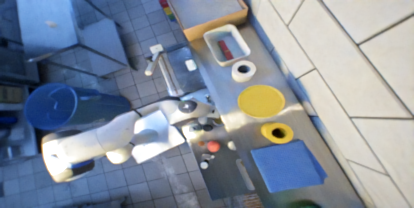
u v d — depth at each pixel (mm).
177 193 1791
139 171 1914
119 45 2050
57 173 417
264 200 398
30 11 1462
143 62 2195
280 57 430
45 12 1425
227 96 464
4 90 1971
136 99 2106
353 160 330
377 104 217
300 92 413
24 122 2040
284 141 360
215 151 947
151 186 1856
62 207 1996
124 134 451
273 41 423
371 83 211
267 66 461
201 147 966
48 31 1374
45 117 1519
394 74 179
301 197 386
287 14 312
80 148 396
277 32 381
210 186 915
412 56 156
